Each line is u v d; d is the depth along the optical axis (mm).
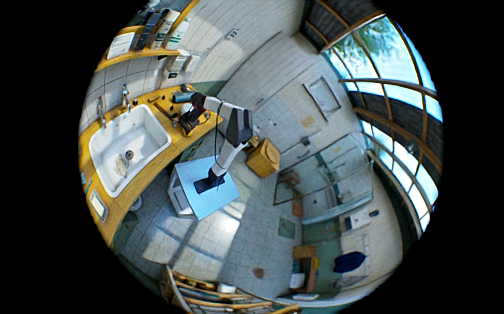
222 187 623
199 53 559
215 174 476
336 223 1810
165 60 362
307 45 1274
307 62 1114
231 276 705
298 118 2052
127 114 286
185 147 548
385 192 1276
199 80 900
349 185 2271
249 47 973
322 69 1452
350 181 2324
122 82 171
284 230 1869
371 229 1031
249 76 1381
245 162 2135
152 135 487
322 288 615
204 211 460
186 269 467
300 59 1114
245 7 331
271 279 930
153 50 189
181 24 185
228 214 1318
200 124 715
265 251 1293
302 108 1931
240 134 356
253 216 1592
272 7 414
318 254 1466
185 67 560
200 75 839
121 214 119
